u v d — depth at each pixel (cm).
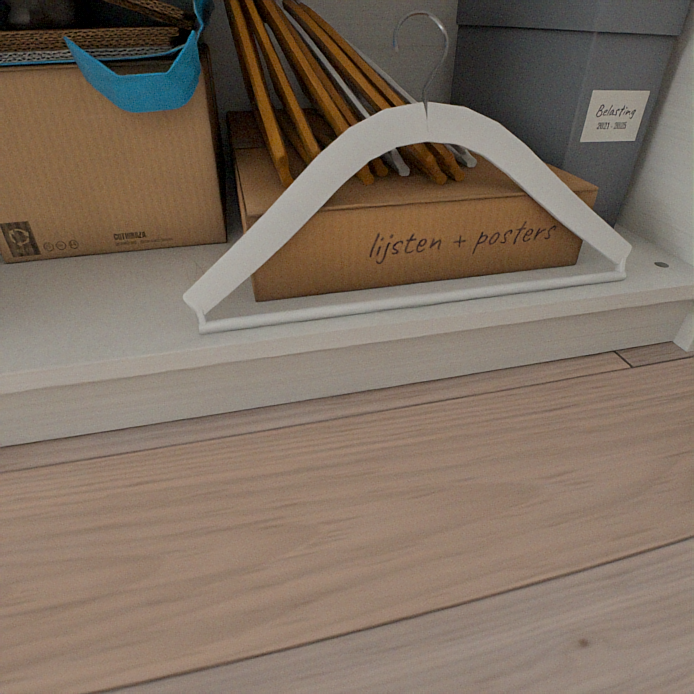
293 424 41.3
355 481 36.3
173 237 50.0
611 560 31.0
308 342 37.8
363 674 25.5
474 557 31.2
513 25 54.0
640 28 42.6
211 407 41.4
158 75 37.3
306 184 36.2
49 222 46.2
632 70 45.2
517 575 30.1
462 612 28.2
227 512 33.9
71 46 35.9
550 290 43.5
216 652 26.3
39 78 39.3
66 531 32.4
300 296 41.9
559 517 33.7
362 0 72.5
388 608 28.4
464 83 68.4
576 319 46.1
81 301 41.3
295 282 40.9
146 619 27.7
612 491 35.5
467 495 35.3
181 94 39.9
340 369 42.4
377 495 35.3
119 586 29.3
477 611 28.3
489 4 58.2
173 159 45.6
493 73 60.4
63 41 38.6
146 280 44.6
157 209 47.9
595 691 24.7
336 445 39.3
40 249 47.5
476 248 43.5
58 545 31.5
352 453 38.6
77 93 40.6
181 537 32.2
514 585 29.6
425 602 28.7
